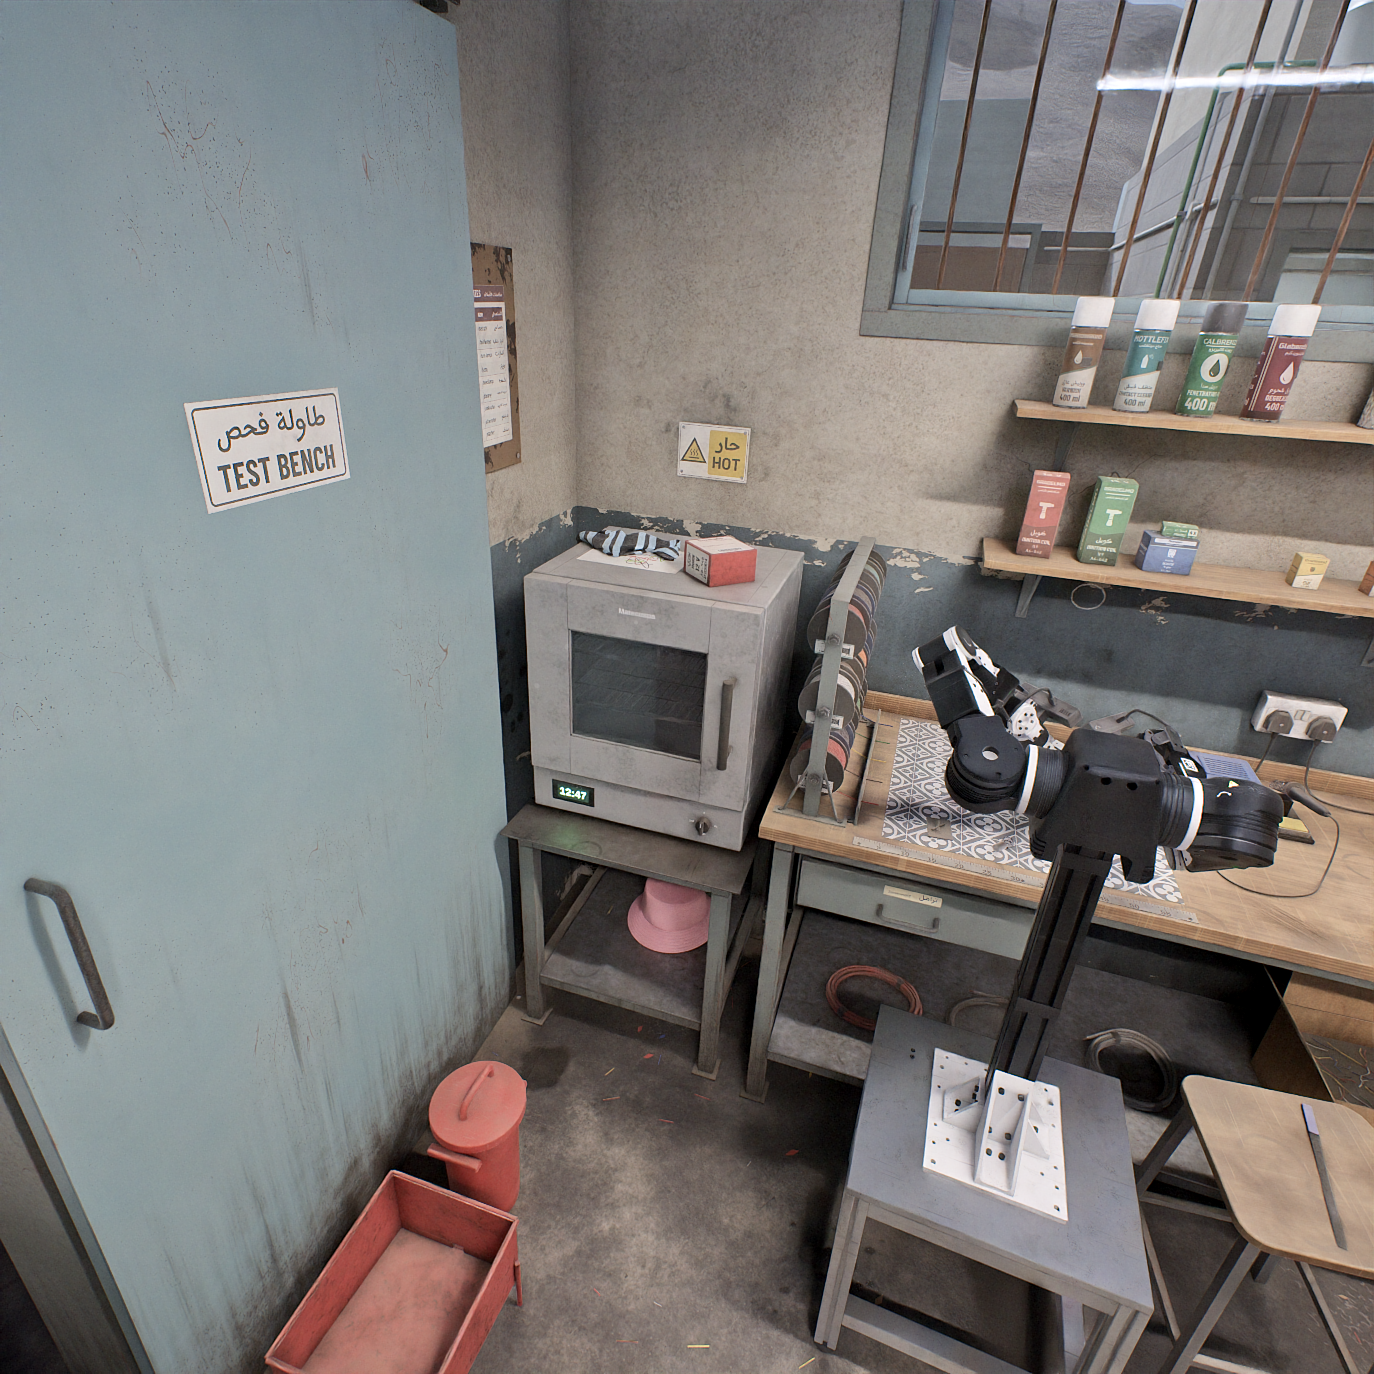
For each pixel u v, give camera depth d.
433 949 1.710
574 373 1.969
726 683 1.553
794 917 2.294
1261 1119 1.394
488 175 1.497
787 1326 1.526
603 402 1.979
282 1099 1.326
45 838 0.871
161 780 0.994
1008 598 1.871
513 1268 1.477
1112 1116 1.433
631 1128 1.865
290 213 1.030
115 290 0.840
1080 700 1.917
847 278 1.705
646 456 2.001
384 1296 1.452
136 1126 1.056
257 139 0.968
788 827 1.581
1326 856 1.590
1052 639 1.879
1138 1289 1.183
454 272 1.370
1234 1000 2.114
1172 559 1.616
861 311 1.722
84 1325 1.166
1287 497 1.625
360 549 1.264
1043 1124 1.384
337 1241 1.563
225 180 0.937
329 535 1.194
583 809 1.888
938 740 1.935
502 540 1.778
